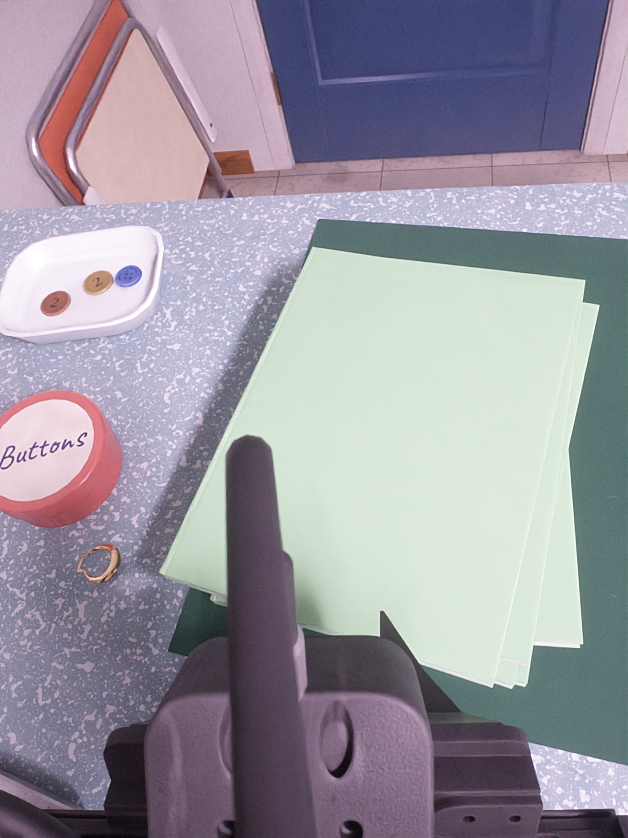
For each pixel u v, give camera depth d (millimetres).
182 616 367
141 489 415
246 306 478
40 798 318
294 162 1927
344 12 1530
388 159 1881
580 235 462
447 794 170
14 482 391
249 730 52
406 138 1807
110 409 451
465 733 178
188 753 105
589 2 1439
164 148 1517
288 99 1744
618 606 333
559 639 312
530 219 477
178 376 456
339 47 1606
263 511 71
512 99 1667
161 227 536
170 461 422
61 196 1218
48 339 478
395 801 104
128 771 185
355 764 104
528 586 309
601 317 422
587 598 337
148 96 1462
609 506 359
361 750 104
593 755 302
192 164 1640
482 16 1500
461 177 1797
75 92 1264
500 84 1636
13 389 474
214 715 104
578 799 296
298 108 1764
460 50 1576
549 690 318
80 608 381
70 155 1199
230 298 484
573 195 482
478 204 493
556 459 339
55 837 107
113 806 181
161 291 492
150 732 105
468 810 168
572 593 322
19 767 341
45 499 381
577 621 315
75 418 408
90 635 372
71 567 395
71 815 187
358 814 104
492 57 1584
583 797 296
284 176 1915
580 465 374
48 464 394
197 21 1571
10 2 1097
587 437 382
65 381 470
